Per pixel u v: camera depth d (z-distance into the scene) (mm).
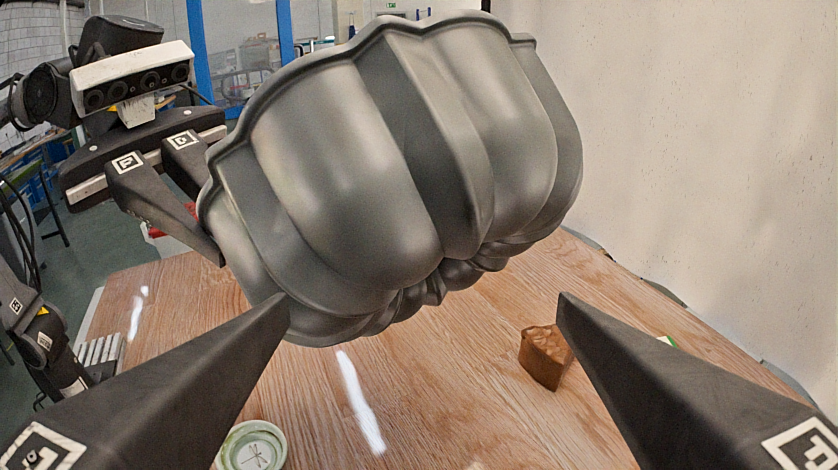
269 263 153
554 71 781
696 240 589
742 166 469
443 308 657
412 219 146
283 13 1659
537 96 185
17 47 3268
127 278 734
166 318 622
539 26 782
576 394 484
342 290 163
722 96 473
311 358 556
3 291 281
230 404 84
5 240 1677
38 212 3449
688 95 519
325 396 494
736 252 514
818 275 378
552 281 715
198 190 217
